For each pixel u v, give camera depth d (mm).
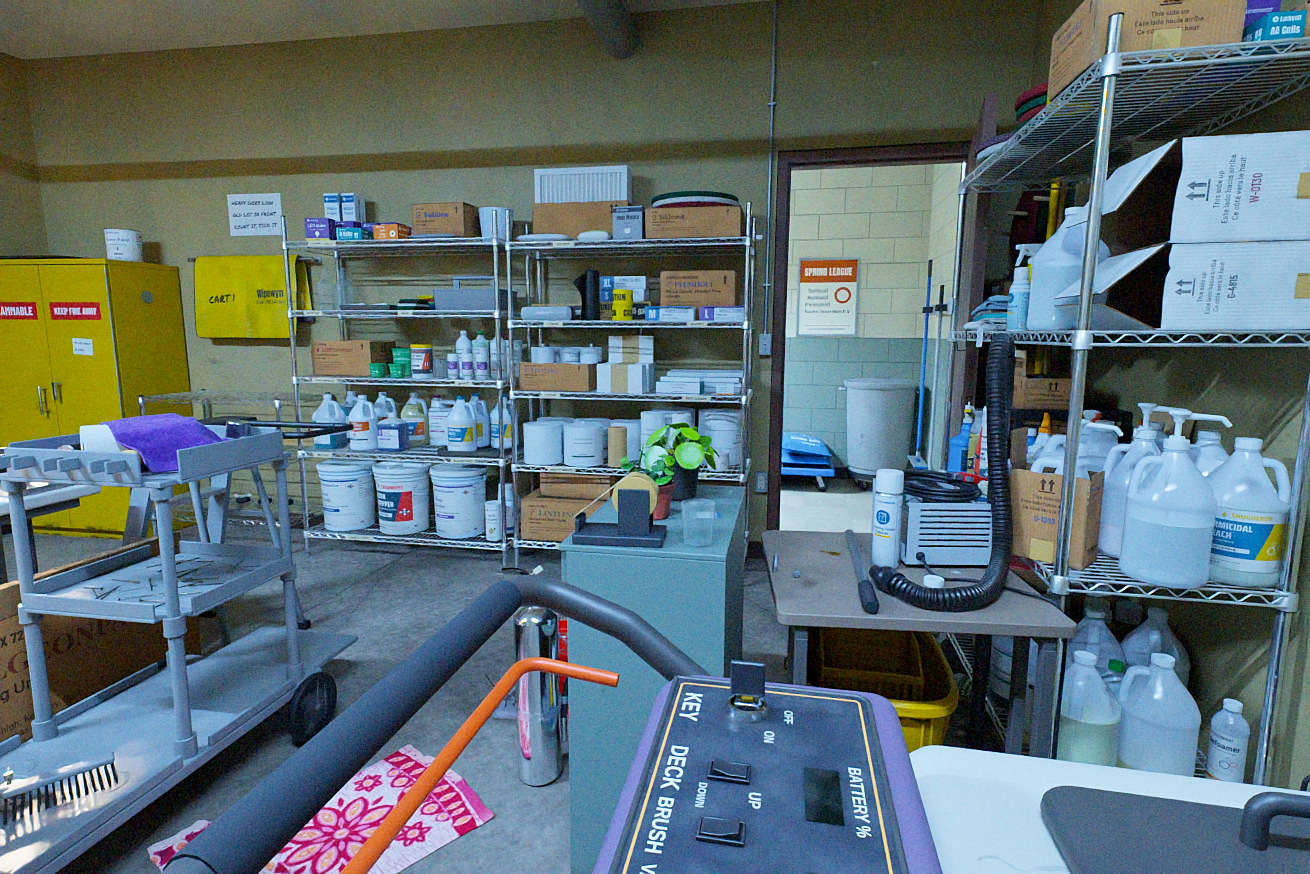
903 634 1895
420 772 1984
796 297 5830
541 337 3860
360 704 401
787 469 5428
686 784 438
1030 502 1610
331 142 4003
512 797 1884
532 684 1873
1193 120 1784
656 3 3474
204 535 2543
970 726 1977
